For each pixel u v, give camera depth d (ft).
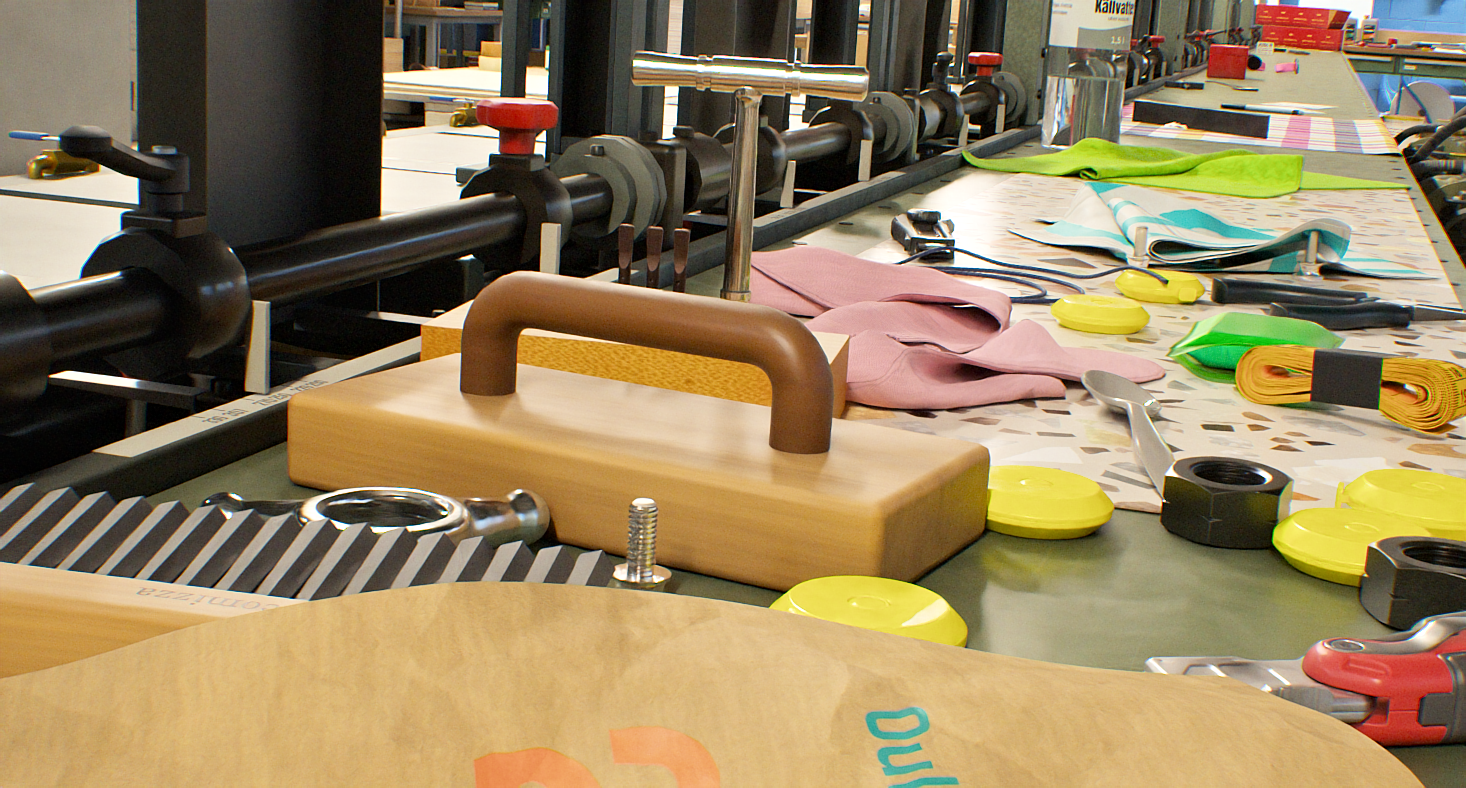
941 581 1.730
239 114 2.520
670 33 33.456
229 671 1.223
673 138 3.631
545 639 1.228
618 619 1.253
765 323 1.761
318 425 1.869
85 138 1.791
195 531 1.421
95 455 1.826
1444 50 40.853
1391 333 3.246
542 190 2.887
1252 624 1.664
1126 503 2.024
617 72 3.601
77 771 1.175
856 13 6.199
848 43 6.154
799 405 1.754
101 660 1.248
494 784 1.145
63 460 2.791
